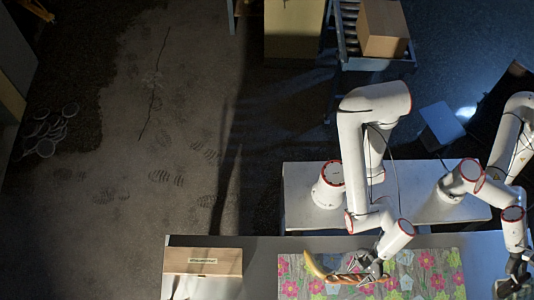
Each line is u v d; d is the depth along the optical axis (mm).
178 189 2654
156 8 3422
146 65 3119
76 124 2862
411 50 2246
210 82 3049
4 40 2578
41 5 3326
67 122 2869
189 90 3012
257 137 2843
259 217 2584
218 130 2861
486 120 2640
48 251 2422
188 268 1552
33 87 3020
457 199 1710
